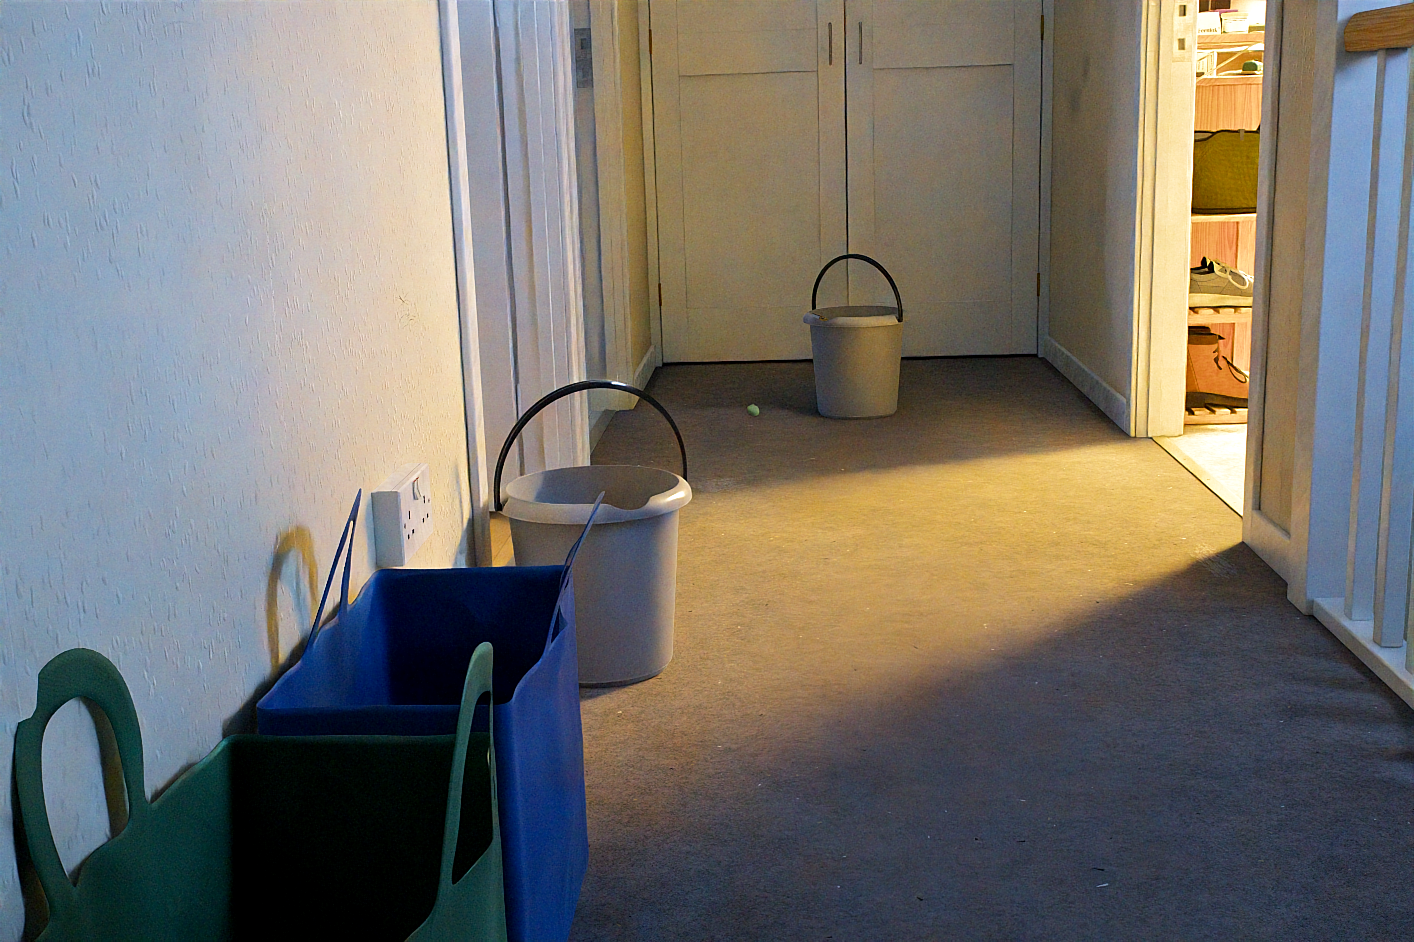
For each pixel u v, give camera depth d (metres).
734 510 3.270
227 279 1.306
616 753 2.028
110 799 1.065
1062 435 3.908
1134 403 3.850
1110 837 1.749
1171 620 2.480
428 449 2.012
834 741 2.043
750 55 4.995
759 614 2.578
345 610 1.532
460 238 2.186
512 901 1.296
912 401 4.444
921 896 1.631
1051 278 5.071
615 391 4.432
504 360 3.221
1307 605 2.477
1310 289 2.418
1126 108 3.900
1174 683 2.209
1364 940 1.518
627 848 1.761
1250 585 2.646
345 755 1.207
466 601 1.662
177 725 1.182
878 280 5.142
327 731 1.272
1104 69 4.160
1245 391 4.000
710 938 1.561
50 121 0.998
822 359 4.199
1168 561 2.801
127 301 1.108
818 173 5.076
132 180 1.121
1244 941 1.523
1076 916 1.580
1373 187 2.228
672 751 2.028
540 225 3.188
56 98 1.006
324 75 1.591
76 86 1.035
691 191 5.110
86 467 1.039
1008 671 2.278
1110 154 4.104
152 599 1.141
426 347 2.012
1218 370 4.010
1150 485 3.367
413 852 1.221
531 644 1.668
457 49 2.166
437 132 2.100
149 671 1.133
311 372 1.529
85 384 1.040
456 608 1.664
